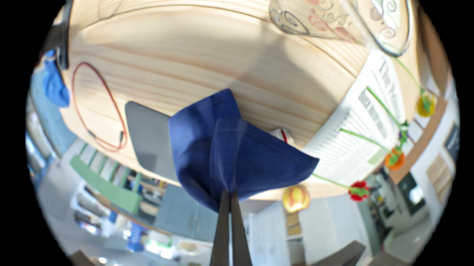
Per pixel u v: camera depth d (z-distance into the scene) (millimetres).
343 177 252
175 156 136
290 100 128
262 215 2644
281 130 124
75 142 773
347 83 109
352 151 182
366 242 548
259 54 100
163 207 982
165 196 1091
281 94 124
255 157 108
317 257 783
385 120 134
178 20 75
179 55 97
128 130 150
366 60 86
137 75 103
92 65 74
